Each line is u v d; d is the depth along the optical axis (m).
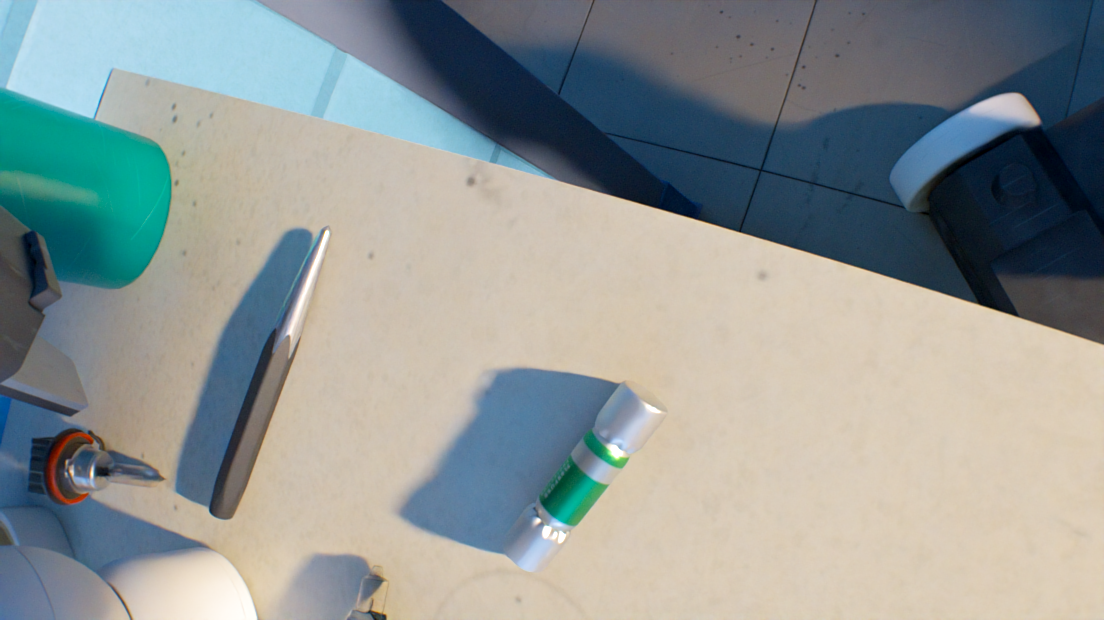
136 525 0.267
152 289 0.284
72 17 0.317
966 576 0.131
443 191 0.214
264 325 0.244
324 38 0.460
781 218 1.035
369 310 0.221
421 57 0.538
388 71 0.515
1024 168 0.667
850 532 0.145
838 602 0.143
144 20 0.349
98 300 0.306
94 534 0.282
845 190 0.996
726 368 0.164
